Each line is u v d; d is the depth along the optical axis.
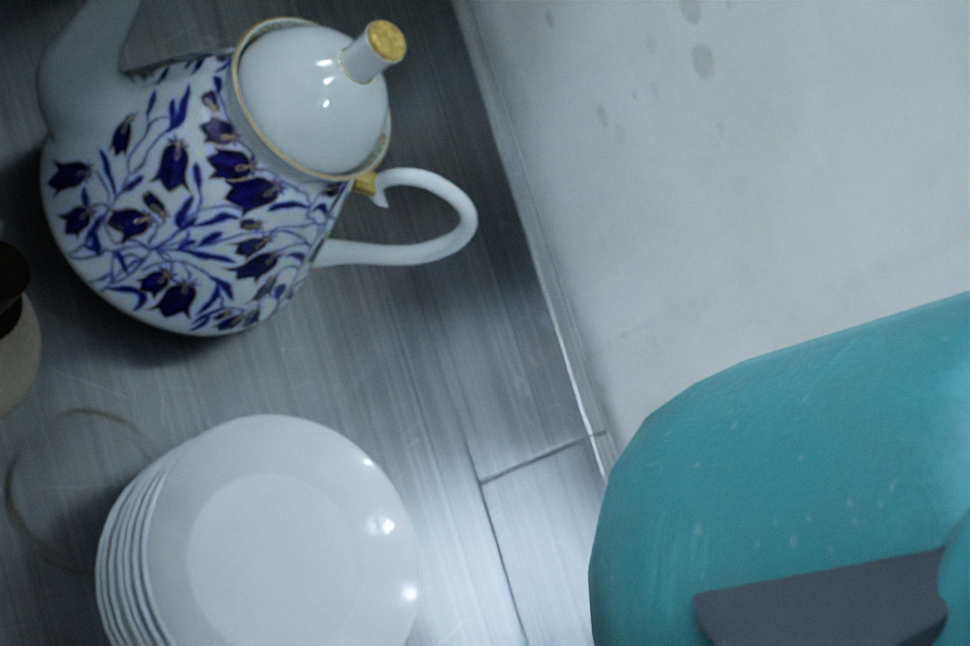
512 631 0.700
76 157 0.550
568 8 0.668
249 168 0.530
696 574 0.066
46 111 0.543
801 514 0.063
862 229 0.579
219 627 0.533
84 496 0.559
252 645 0.541
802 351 0.071
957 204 0.550
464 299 0.703
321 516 0.582
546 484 0.681
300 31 0.521
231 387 0.624
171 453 0.546
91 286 0.566
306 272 0.609
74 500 0.556
